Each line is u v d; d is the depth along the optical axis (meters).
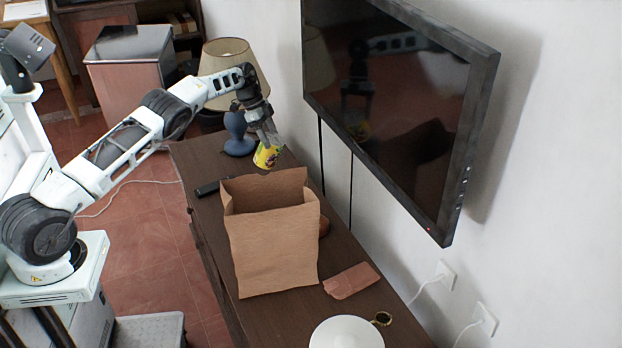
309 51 1.438
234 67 1.367
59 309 1.365
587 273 0.887
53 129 3.165
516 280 1.074
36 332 1.235
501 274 1.117
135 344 1.745
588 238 0.862
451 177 0.959
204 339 1.937
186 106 1.146
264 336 1.340
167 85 2.736
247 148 2.007
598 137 0.786
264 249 1.319
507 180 1.008
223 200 1.350
